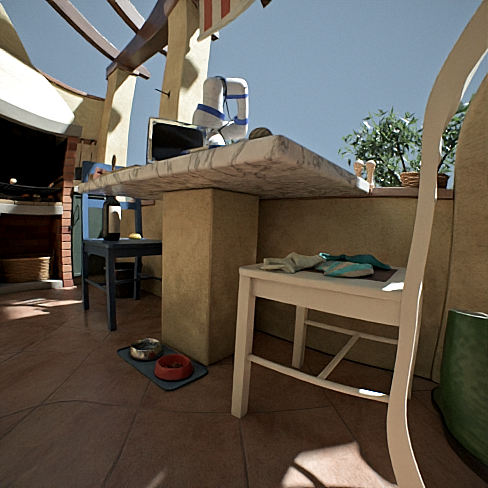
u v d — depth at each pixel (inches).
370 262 30.35
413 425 27.08
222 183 34.97
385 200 39.82
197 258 41.33
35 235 88.82
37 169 86.63
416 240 18.75
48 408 27.78
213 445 24.32
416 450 24.62
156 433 25.22
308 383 37.37
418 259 18.71
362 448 23.76
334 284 22.59
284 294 26.03
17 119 67.96
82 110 98.58
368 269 25.29
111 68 100.42
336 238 45.11
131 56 93.66
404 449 19.44
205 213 39.69
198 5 69.24
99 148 105.58
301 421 28.75
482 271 30.98
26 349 39.83
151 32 83.18
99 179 42.69
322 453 23.13
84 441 23.72
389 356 39.88
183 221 43.13
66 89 93.57
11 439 25.66
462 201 31.91
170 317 46.66
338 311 22.94
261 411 30.90
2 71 72.14
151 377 36.95
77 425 25.36
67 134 76.76
